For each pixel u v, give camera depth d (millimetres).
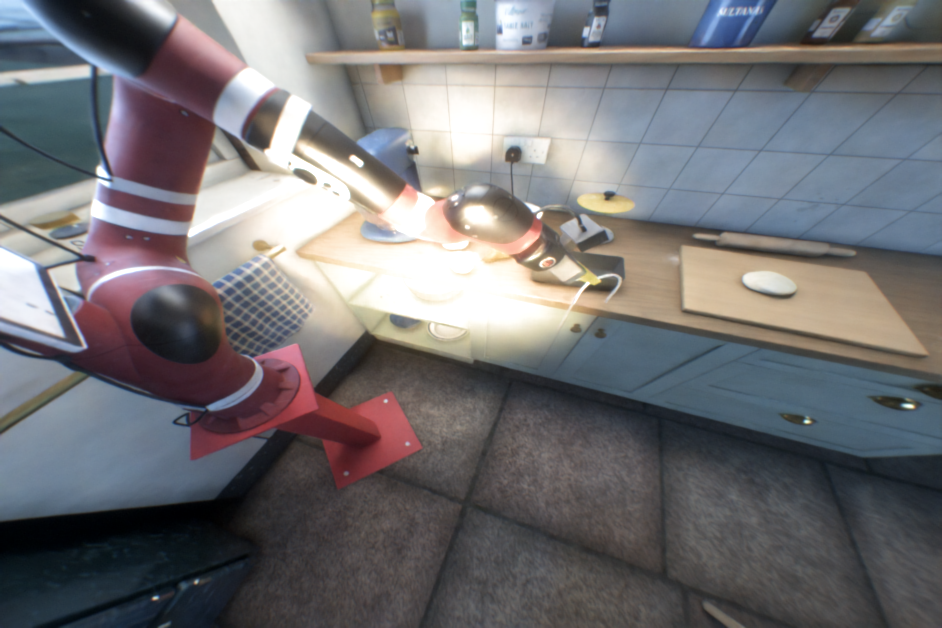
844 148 731
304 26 771
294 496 1167
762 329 687
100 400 648
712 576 969
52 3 235
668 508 1107
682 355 883
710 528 1060
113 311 369
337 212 1103
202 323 409
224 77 289
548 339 1055
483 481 1188
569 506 1118
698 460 1222
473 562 1010
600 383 1258
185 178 445
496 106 887
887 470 1178
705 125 775
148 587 665
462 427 1348
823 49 502
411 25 788
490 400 1440
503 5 603
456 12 738
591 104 810
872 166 744
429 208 439
